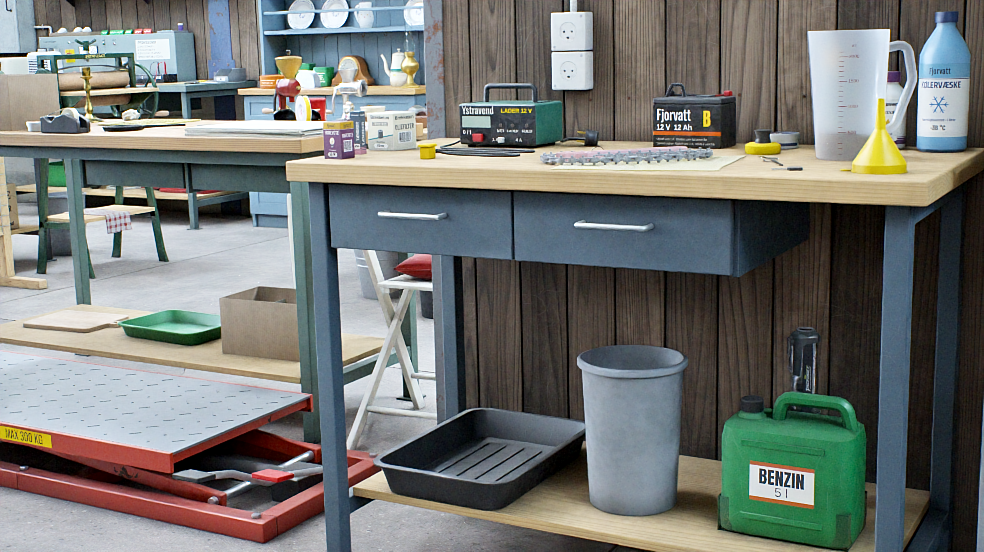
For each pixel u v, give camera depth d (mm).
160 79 8313
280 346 3793
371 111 5879
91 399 3479
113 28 8886
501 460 2831
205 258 6868
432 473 2561
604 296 2922
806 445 2289
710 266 2165
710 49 2698
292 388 4230
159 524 3054
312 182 2553
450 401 3085
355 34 7872
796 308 2703
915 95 2510
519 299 3034
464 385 3094
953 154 2337
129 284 6169
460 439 2931
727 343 2793
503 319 3066
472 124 2744
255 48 8300
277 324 3784
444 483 2564
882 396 2058
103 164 3946
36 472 3301
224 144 3545
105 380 3674
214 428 3186
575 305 2963
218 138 3552
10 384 3658
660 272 2842
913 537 2662
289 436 3713
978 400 2549
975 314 2524
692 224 2168
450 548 2865
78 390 3574
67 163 4641
